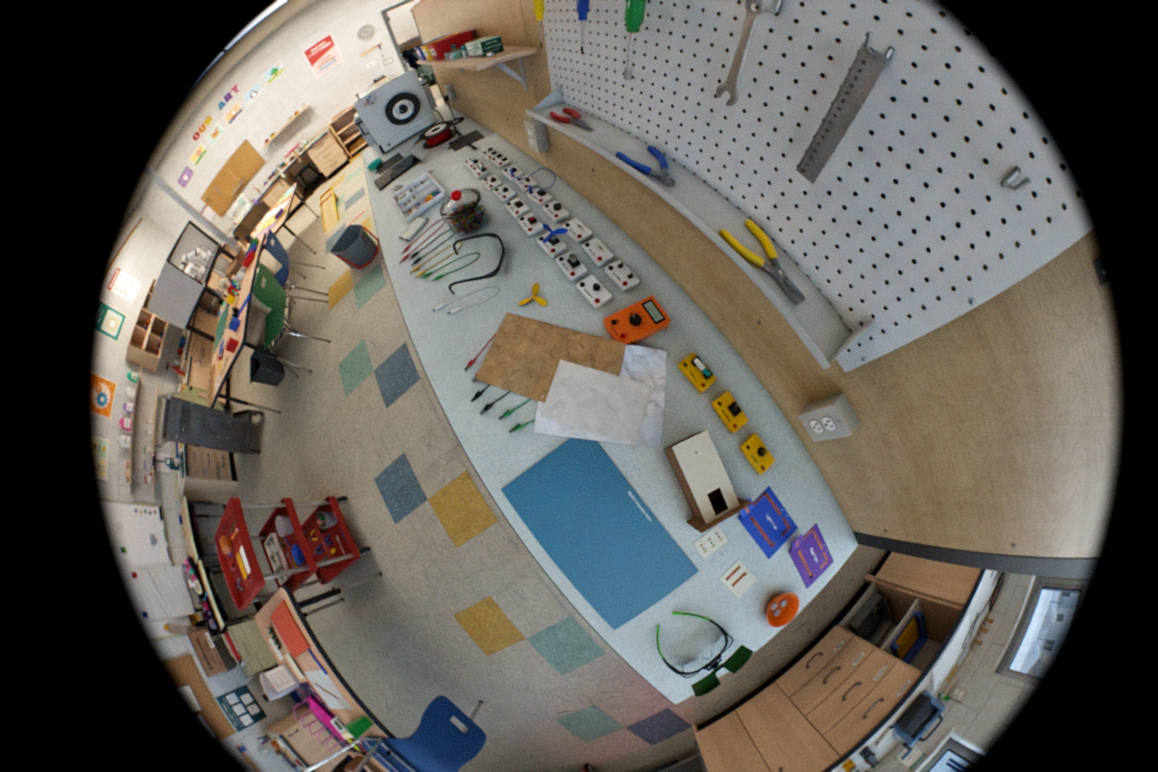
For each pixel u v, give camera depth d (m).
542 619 1.175
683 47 0.185
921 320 0.200
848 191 0.196
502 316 0.687
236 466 1.252
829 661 0.825
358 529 1.239
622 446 0.620
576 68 0.331
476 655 1.102
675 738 0.950
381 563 1.201
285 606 0.476
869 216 0.193
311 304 1.599
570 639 1.150
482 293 0.703
